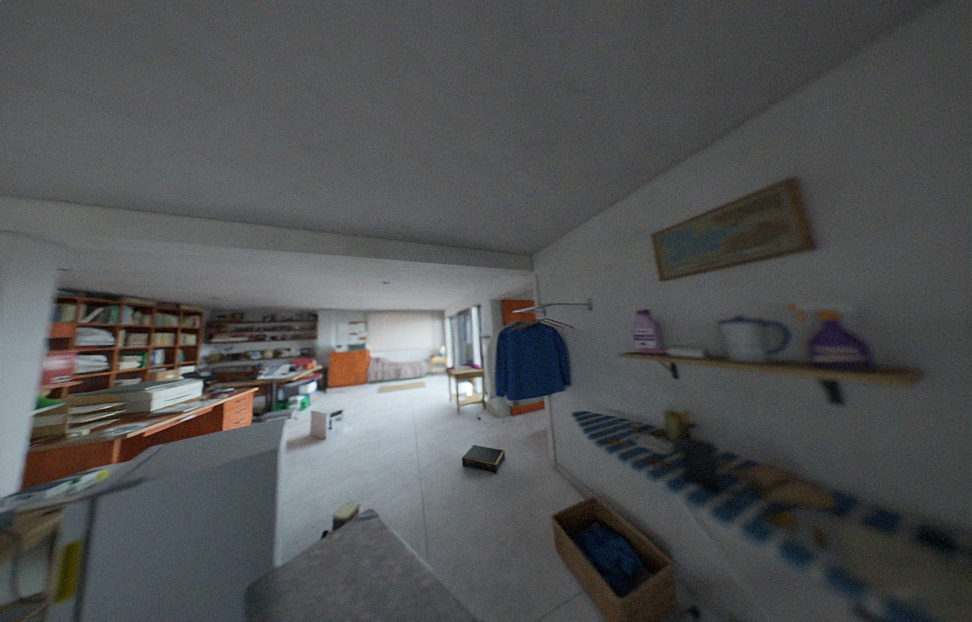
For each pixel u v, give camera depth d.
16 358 0.944
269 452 0.906
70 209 0.996
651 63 0.558
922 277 0.487
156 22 0.451
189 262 1.787
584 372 1.414
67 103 0.592
